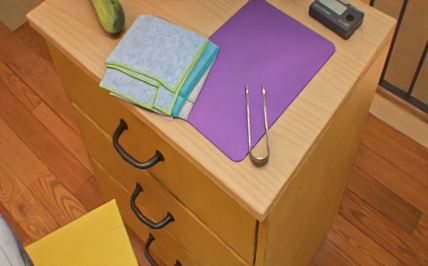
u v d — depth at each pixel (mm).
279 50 720
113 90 672
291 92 669
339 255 1234
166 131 640
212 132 632
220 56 717
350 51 718
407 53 2456
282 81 682
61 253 721
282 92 670
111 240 730
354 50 719
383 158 1408
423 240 1251
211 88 679
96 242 729
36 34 2104
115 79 676
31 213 1339
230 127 636
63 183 1395
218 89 677
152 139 737
